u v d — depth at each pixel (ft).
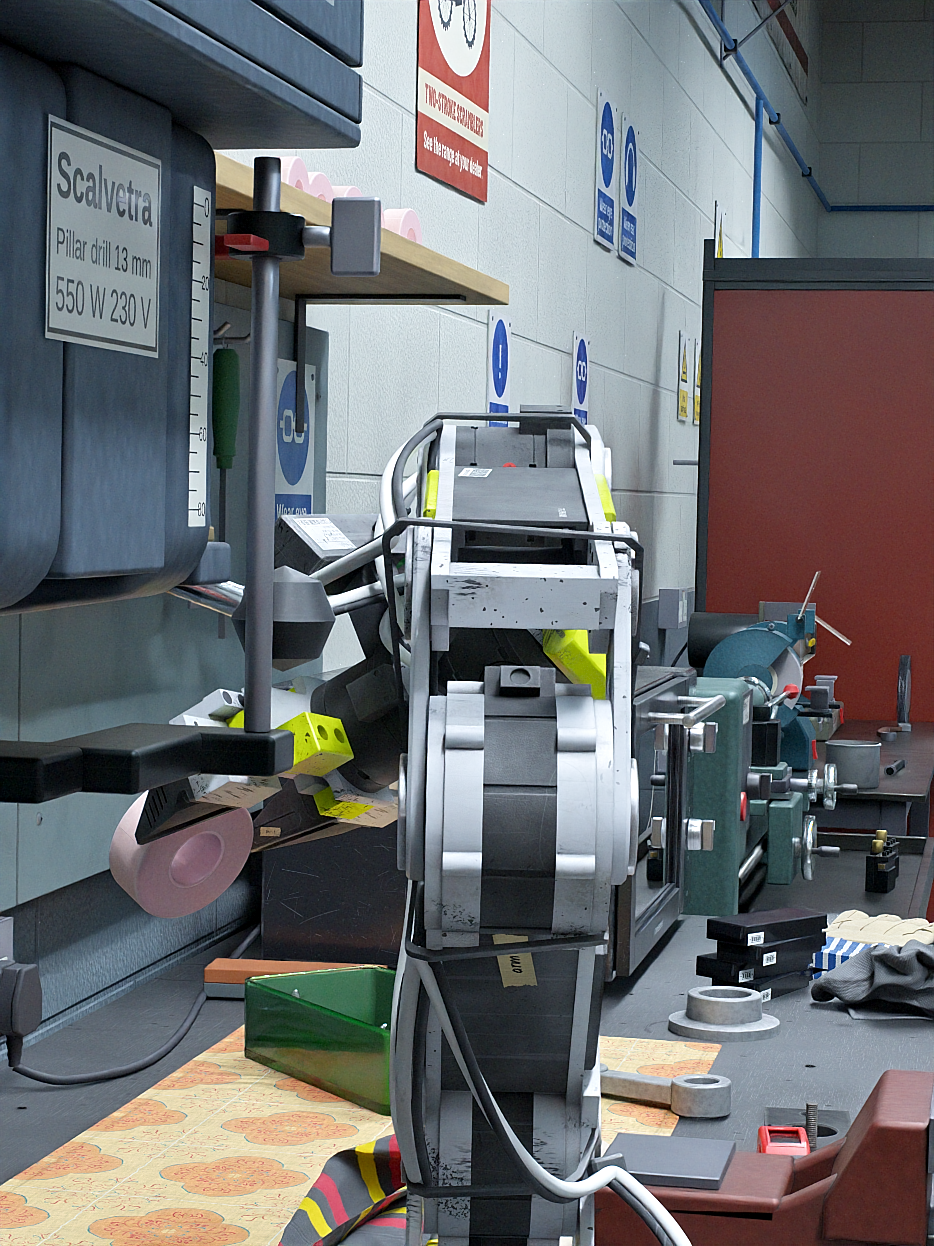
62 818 6.203
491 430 3.469
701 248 19.296
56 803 6.160
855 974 6.866
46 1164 5.088
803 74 27.547
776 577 17.315
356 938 7.048
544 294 12.932
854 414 17.151
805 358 17.208
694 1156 3.936
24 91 1.766
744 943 6.879
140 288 2.006
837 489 17.198
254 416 2.254
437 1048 3.180
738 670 13.391
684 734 7.921
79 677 6.287
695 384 19.070
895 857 11.192
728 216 21.025
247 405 7.595
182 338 2.119
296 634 2.379
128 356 1.991
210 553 2.264
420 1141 3.080
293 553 3.598
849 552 17.198
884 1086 3.916
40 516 1.821
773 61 24.403
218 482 7.341
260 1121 5.478
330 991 6.231
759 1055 6.262
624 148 15.270
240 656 7.607
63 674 6.179
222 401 7.057
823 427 17.201
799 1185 3.990
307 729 3.577
